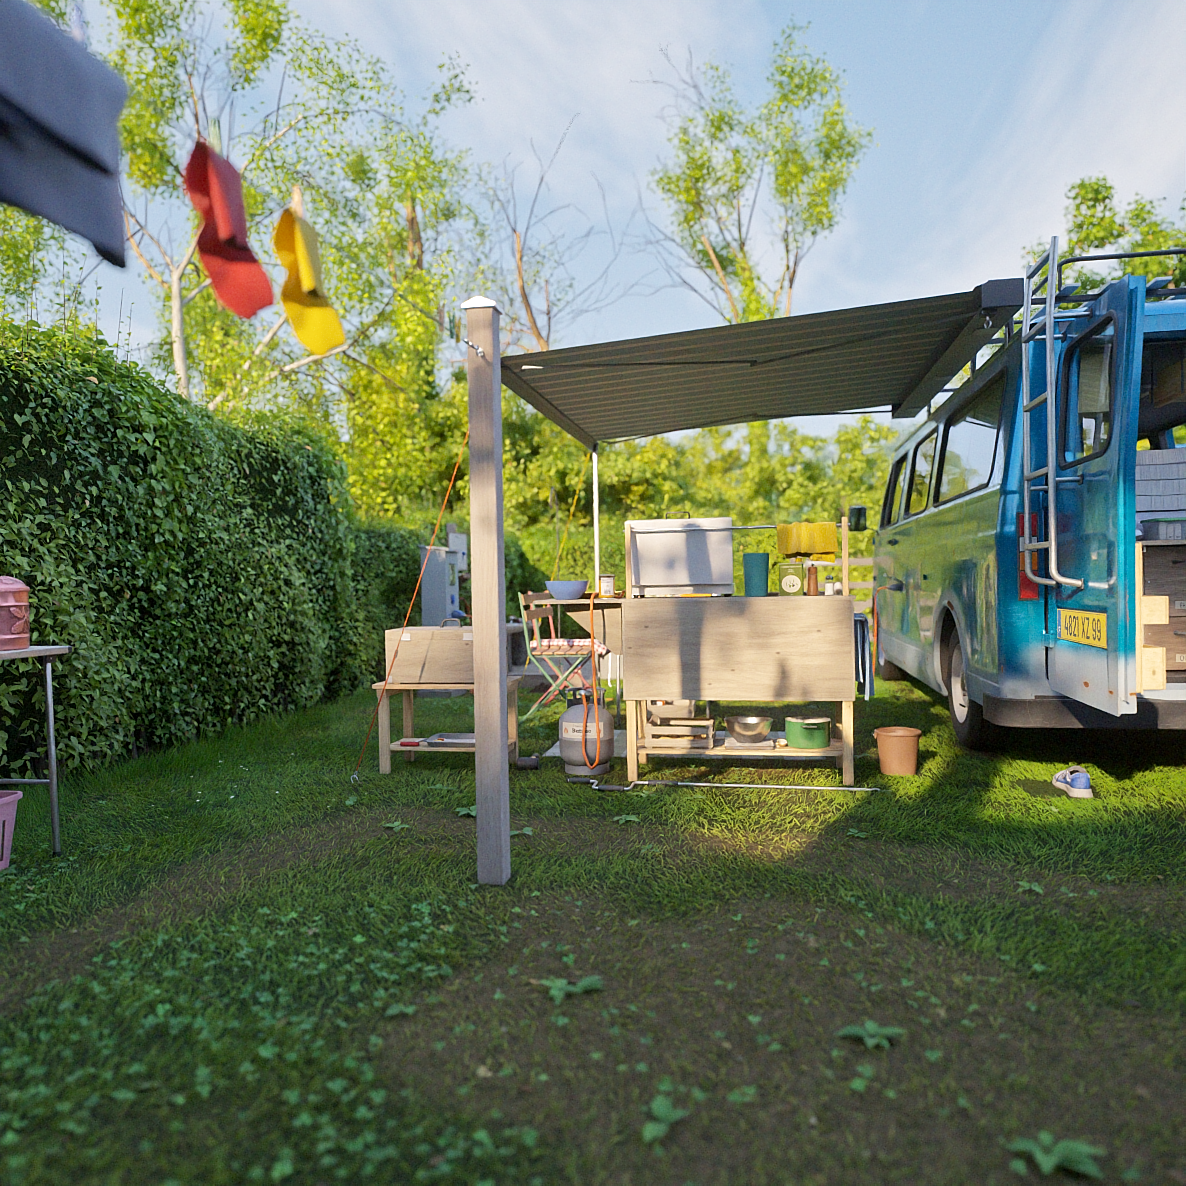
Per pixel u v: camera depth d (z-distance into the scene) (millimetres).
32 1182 1371
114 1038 1752
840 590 4109
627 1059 1693
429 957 2173
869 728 5182
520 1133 1472
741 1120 1496
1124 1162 1337
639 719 4407
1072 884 2576
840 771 4115
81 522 4419
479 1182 1311
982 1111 1508
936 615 4986
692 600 3970
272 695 6181
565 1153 1418
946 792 3723
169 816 3570
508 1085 1613
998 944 2187
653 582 4104
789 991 1959
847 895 2502
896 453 7208
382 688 4270
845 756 3877
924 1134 1449
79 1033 1827
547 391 4796
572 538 12350
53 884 2721
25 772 4252
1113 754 4433
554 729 5501
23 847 3175
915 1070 1591
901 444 6919
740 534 11615
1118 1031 1741
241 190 1406
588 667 9384
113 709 4412
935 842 3030
